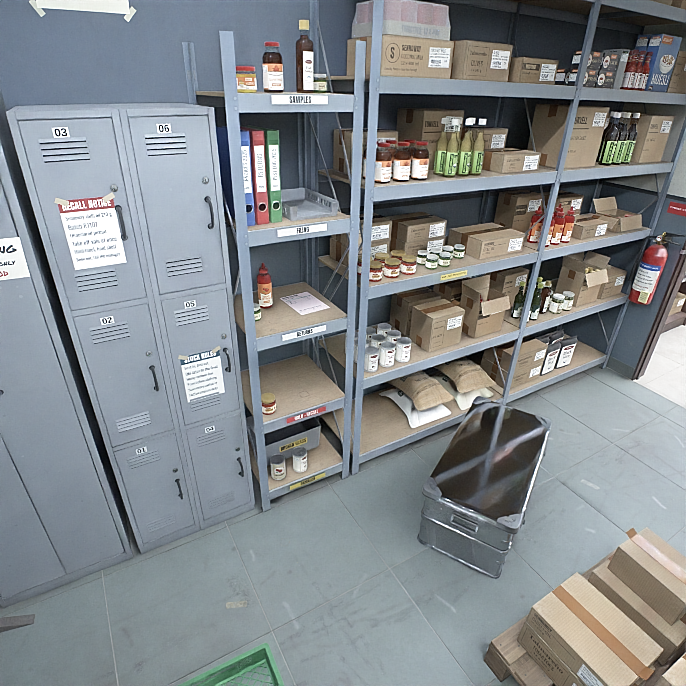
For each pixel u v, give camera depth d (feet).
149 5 4.993
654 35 7.516
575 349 11.462
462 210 8.735
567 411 9.867
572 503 7.648
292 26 5.827
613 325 11.082
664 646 4.931
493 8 7.063
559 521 7.320
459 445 7.196
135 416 5.568
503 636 5.302
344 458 7.803
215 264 5.238
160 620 5.821
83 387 5.916
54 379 4.891
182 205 4.768
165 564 6.523
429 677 5.311
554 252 8.233
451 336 8.072
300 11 5.793
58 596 6.041
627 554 5.325
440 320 7.737
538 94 6.400
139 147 4.330
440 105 7.460
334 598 6.161
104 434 5.473
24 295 4.391
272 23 5.696
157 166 4.483
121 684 5.154
